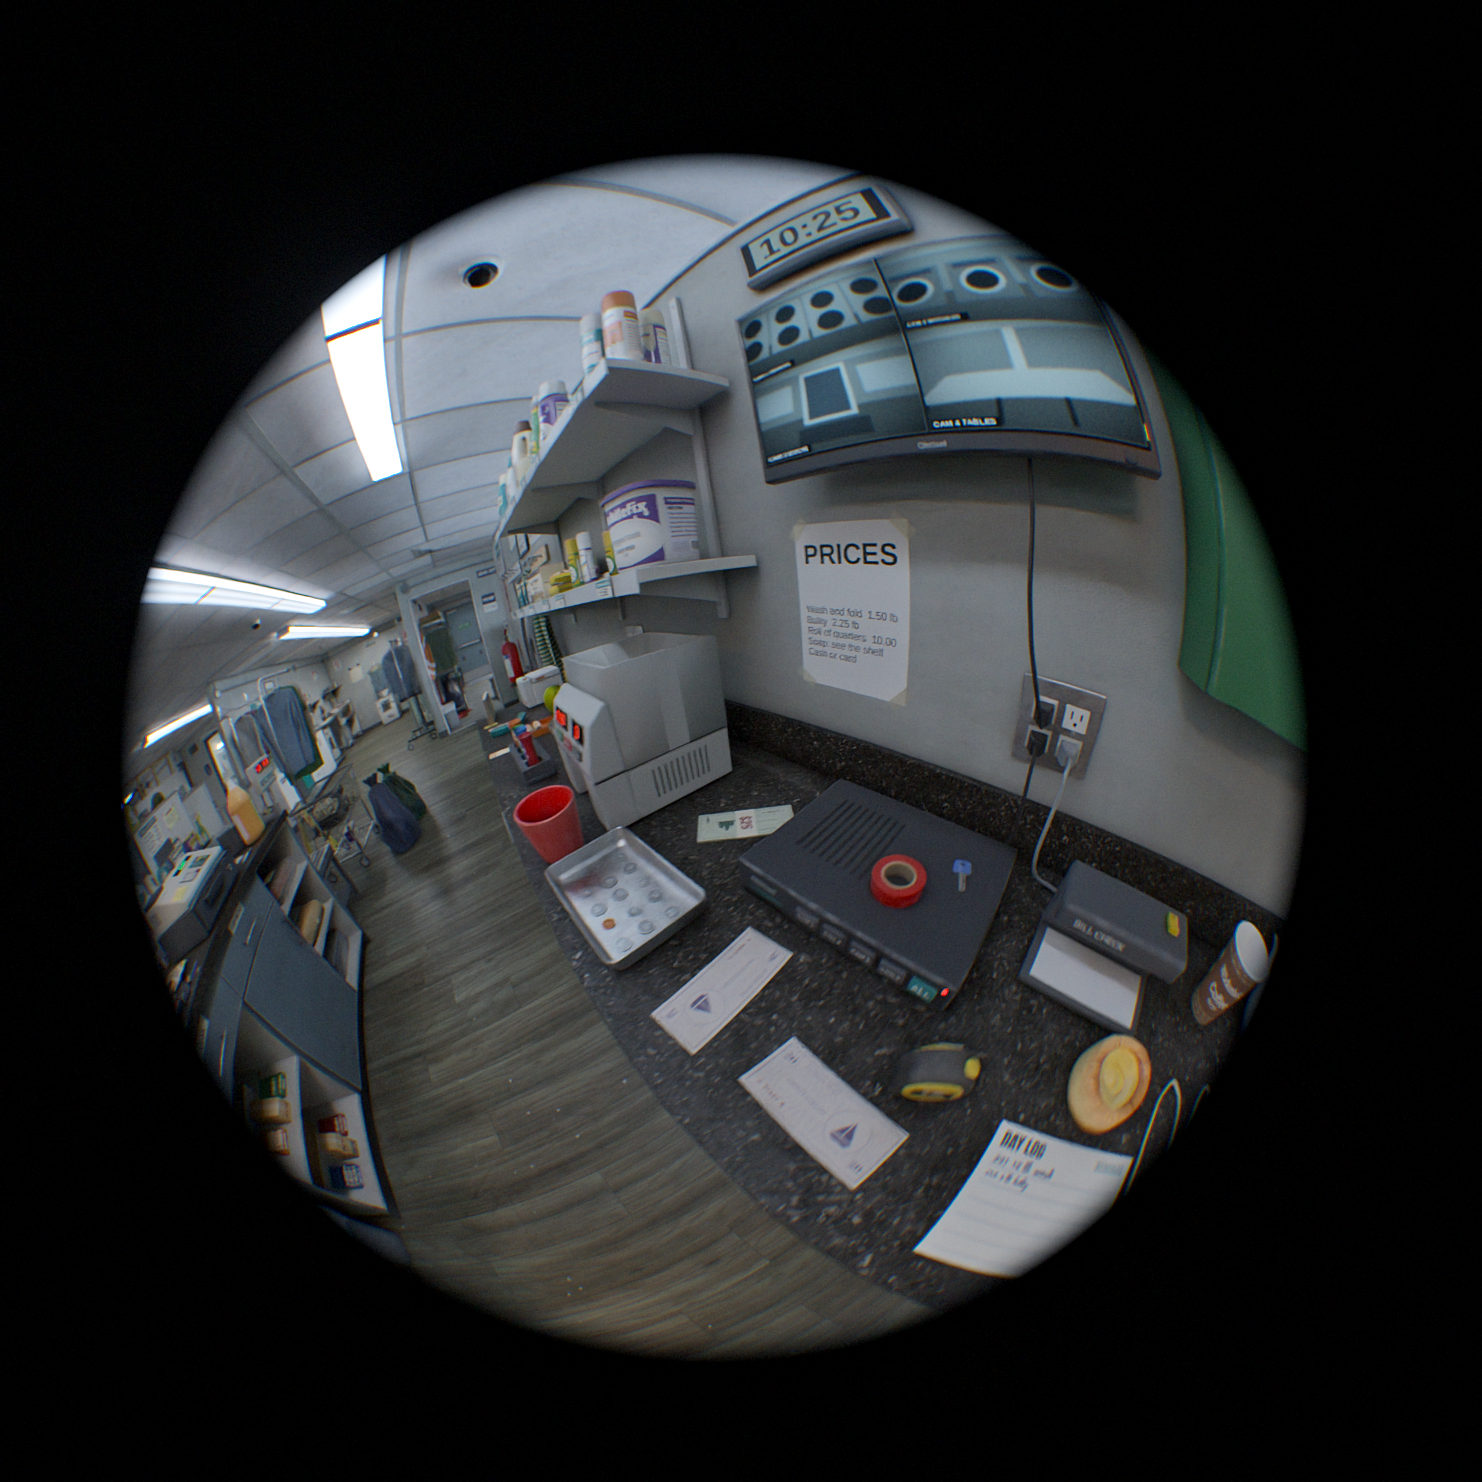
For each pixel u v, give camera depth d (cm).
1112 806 27.7
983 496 28.3
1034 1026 20.6
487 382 73.7
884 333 18.3
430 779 319.0
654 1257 31.5
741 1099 23.6
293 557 102.6
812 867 41.6
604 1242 34.5
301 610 179.6
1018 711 36.5
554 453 58.8
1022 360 10.6
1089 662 26.3
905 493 35.9
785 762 74.5
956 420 20.4
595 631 133.3
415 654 380.5
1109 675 24.5
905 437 25.6
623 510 50.9
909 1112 18.8
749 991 34.0
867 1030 27.4
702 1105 23.4
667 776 64.1
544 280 31.5
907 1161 14.6
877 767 57.4
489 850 204.9
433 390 61.1
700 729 65.4
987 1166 10.8
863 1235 9.3
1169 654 16.5
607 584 54.4
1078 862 25.6
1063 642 28.3
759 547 59.4
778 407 33.7
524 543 170.9
